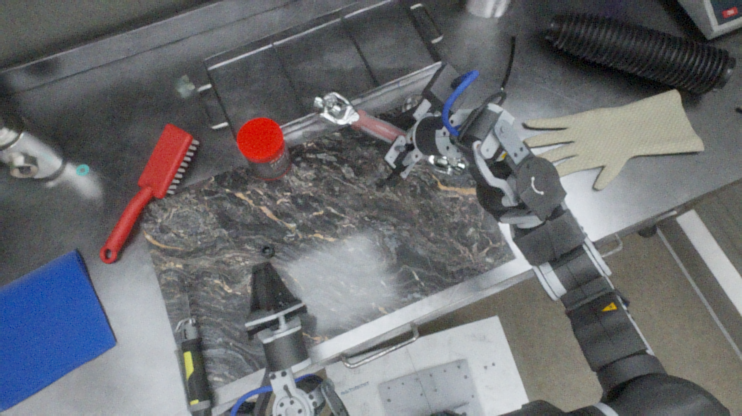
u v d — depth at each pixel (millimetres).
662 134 916
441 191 883
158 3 962
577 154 902
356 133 922
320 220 866
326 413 1599
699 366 1646
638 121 925
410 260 842
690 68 892
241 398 658
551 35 944
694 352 1660
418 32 993
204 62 950
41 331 802
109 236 834
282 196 881
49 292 815
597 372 556
